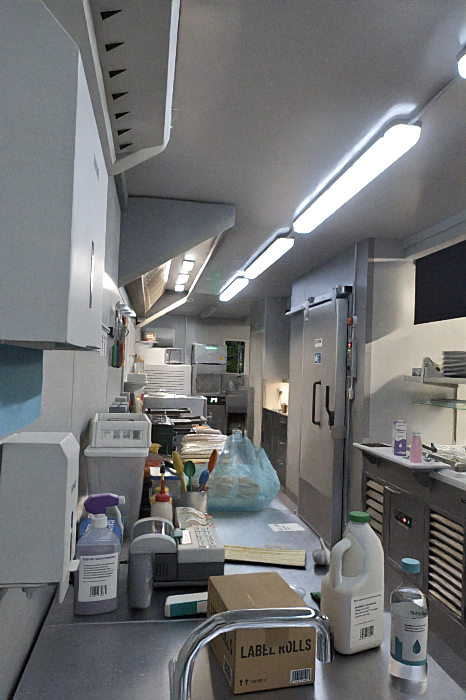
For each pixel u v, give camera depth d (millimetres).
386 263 4048
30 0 472
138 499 2035
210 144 2454
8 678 881
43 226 470
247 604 949
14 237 466
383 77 1847
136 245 3212
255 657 888
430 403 3945
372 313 4020
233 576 1074
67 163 474
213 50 1725
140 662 965
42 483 742
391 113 2101
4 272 464
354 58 1741
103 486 2335
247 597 978
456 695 899
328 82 1892
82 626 1089
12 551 734
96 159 636
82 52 827
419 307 3892
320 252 4608
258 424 8643
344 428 4282
